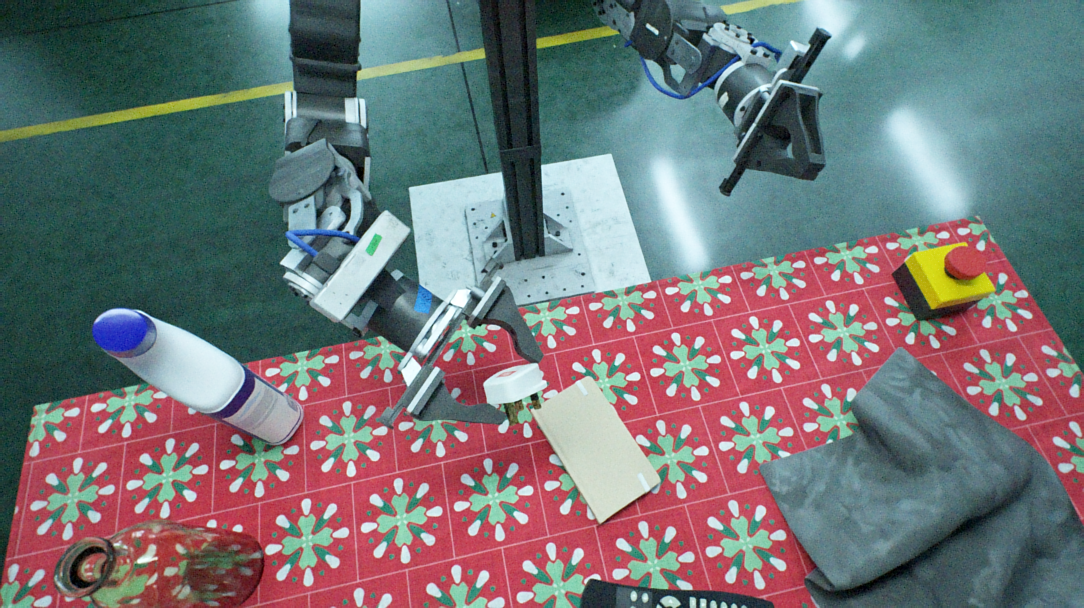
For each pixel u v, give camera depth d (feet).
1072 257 5.465
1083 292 5.304
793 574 1.932
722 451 2.112
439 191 4.019
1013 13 6.919
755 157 1.844
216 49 6.885
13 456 4.814
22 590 1.952
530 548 1.980
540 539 1.992
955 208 5.727
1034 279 5.371
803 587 1.915
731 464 2.091
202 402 1.680
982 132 6.139
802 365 2.250
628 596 1.845
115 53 6.880
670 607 1.826
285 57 6.808
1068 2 6.983
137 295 5.455
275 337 5.243
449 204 3.970
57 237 5.755
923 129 6.171
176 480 2.100
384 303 1.544
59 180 6.066
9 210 5.908
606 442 2.077
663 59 2.216
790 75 1.754
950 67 6.556
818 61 6.635
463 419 1.594
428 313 1.585
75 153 6.221
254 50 6.867
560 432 2.097
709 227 5.680
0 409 4.993
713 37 1.981
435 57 6.765
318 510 2.046
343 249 1.566
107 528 2.032
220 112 6.447
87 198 5.958
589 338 2.315
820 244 5.574
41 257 5.656
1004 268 2.421
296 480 2.092
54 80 6.701
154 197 5.950
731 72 1.912
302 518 2.035
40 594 1.945
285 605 1.917
